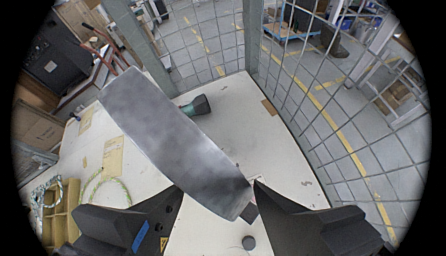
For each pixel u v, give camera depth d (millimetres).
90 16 1834
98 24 2121
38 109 488
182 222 270
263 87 437
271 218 79
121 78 85
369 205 799
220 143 340
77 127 488
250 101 381
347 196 890
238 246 233
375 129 1069
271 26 1903
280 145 313
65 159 417
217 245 239
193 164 86
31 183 403
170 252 241
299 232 52
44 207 288
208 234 252
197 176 87
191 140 87
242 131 345
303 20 1575
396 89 890
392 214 690
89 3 643
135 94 83
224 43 2083
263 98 379
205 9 3191
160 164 78
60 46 555
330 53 1673
